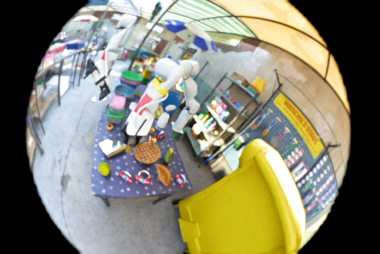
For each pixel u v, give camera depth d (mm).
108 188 376
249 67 1694
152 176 596
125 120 769
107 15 1918
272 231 245
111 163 482
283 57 1051
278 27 483
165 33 5040
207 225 655
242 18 904
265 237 251
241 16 826
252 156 490
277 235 196
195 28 1431
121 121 735
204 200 810
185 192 1448
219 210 645
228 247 387
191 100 944
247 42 1666
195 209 849
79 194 523
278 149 1171
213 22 1682
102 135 549
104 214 595
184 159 1957
